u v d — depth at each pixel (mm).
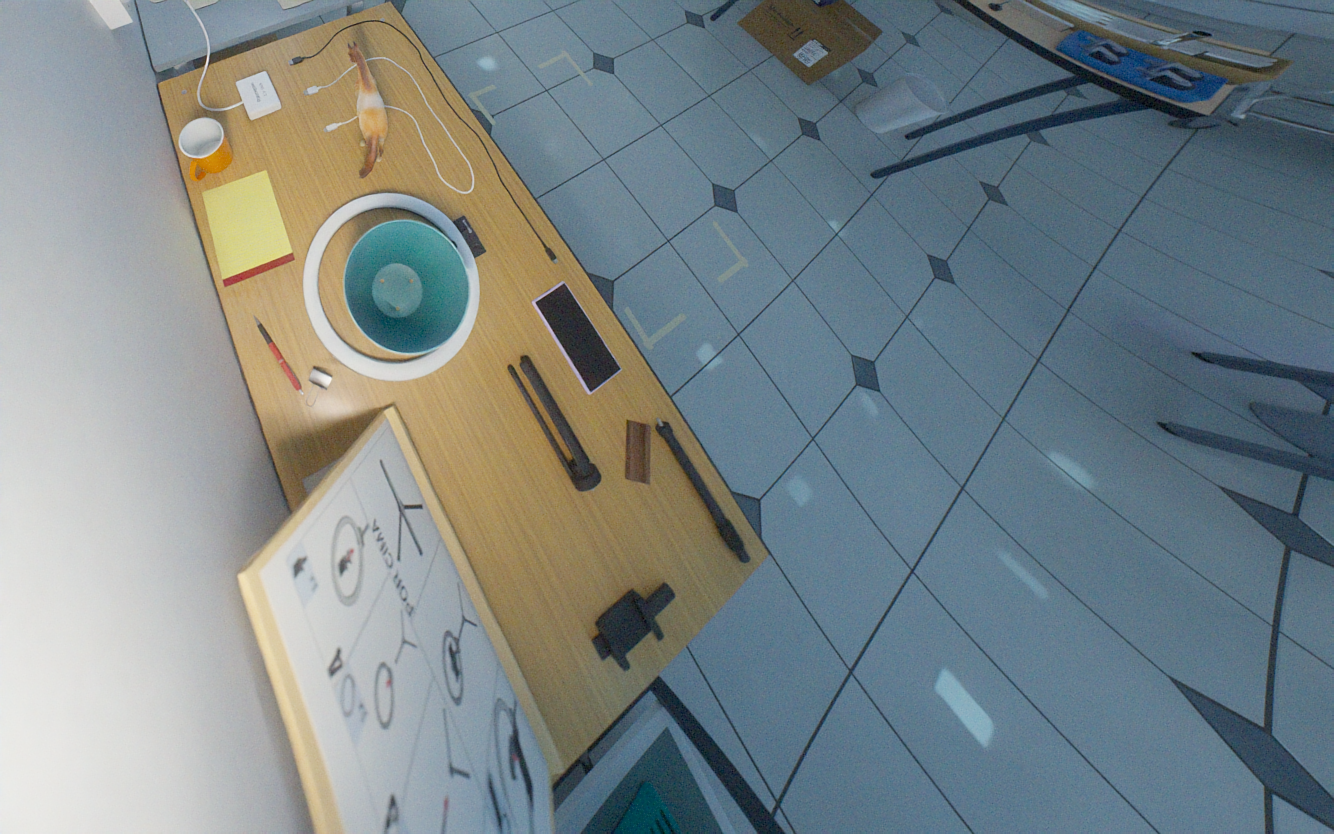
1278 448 1140
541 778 343
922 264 1406
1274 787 850
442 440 540
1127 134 1787
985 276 1378
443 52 1911
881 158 1666
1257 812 833
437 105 826
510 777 318
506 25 2012
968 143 1269
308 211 708
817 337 1278
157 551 227
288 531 323
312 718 237
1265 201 1603
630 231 1484
